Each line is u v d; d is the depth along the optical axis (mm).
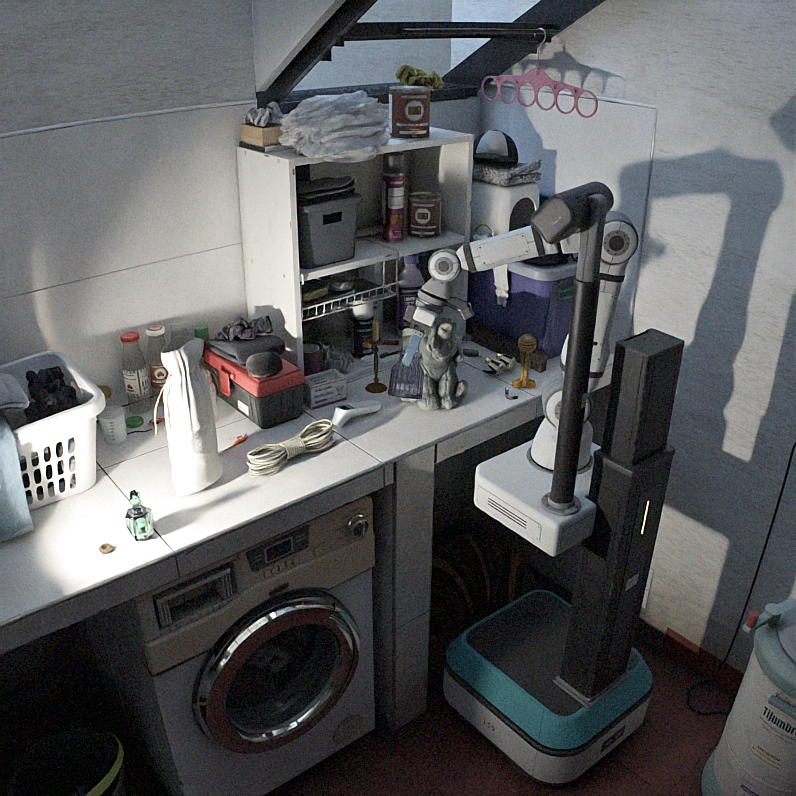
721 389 2092
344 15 1674
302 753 2058
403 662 2144
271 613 1733
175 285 2010
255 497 1676
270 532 1648
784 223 1813
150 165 1846
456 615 2632
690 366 2150
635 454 1677
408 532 1948
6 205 1653
